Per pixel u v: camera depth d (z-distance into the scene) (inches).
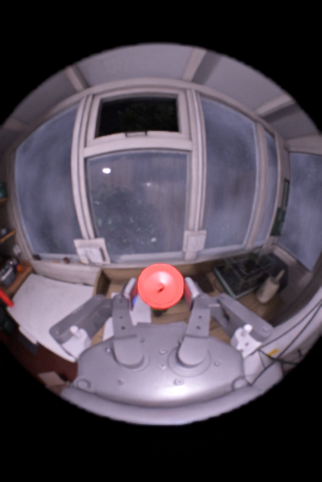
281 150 11.53
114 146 13.46
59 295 16.39
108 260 22.08
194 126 12.66
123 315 2.05
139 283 4.61
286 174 17.24
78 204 16.26
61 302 14.93
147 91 8.44
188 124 13.04
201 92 7.81
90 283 25.22
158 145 14.28
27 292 12.00
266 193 19.21
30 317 6.91
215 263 24.27
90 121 10.36
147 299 4.31
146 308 17.42
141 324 2.05
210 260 24.28
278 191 17.95
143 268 22.65
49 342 5.27
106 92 6.86
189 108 10.64
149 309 17.23
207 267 24.47
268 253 29.62
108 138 13.12
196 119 11.86
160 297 3.99
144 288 4.15
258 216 22.07
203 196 18.86
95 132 12.35
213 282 22.39
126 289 3.69
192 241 20.60
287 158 13.44
